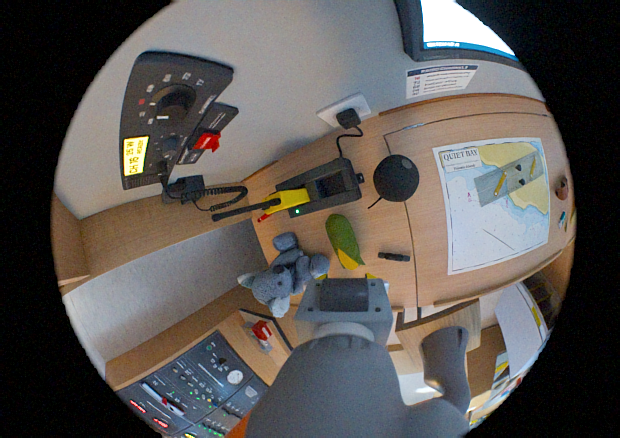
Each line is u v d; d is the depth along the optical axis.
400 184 0.239
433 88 0.171
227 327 0.552
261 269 1.132
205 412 0.225
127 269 0.391
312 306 0.165
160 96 0.062
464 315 0.362
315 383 0.064
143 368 0.162
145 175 0.155
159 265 0.556
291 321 0.596
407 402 1.424
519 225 0.165
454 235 0.274
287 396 0.057
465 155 0.222
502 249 0.204
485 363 0.385
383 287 0.180
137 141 0.088
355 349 0.090
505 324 0.427
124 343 0.208
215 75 0.080
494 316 0.683
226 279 0.881
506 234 0.194
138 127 0.074
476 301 0.334
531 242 0.136
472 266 0.258
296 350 0.113
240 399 0.407
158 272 0.542
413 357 0.498
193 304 0.657
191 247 0.740
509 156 0.150
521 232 0.161
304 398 0.053
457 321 0.378
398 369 1.226
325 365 0.078
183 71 0.056
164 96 0.065
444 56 0.070
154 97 0.058
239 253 1.009
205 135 0.161
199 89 0.086
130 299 0.357
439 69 0.112
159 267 0.554
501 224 0.201
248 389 0.474
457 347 0.305
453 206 0.264
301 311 0.158
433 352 0.359
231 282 0.905
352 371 0.070
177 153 0.164
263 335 0.484
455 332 0.359
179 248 0.677
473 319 0.339
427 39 0.053
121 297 0.313
